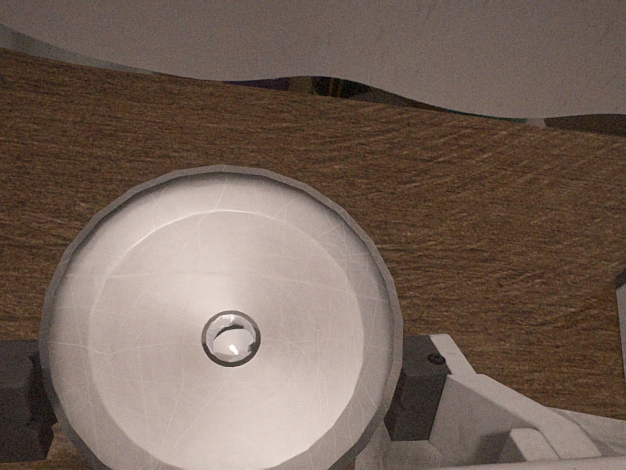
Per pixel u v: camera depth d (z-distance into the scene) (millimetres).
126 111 231
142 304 101
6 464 167
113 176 216
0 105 222
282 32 230
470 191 242
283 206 106
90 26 227
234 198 105
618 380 213
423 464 186
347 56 247
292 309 104
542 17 217
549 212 244
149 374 99
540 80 245
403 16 225
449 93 253
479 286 221
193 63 237
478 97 253
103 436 94
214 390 100
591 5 216
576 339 218
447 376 98
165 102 236
